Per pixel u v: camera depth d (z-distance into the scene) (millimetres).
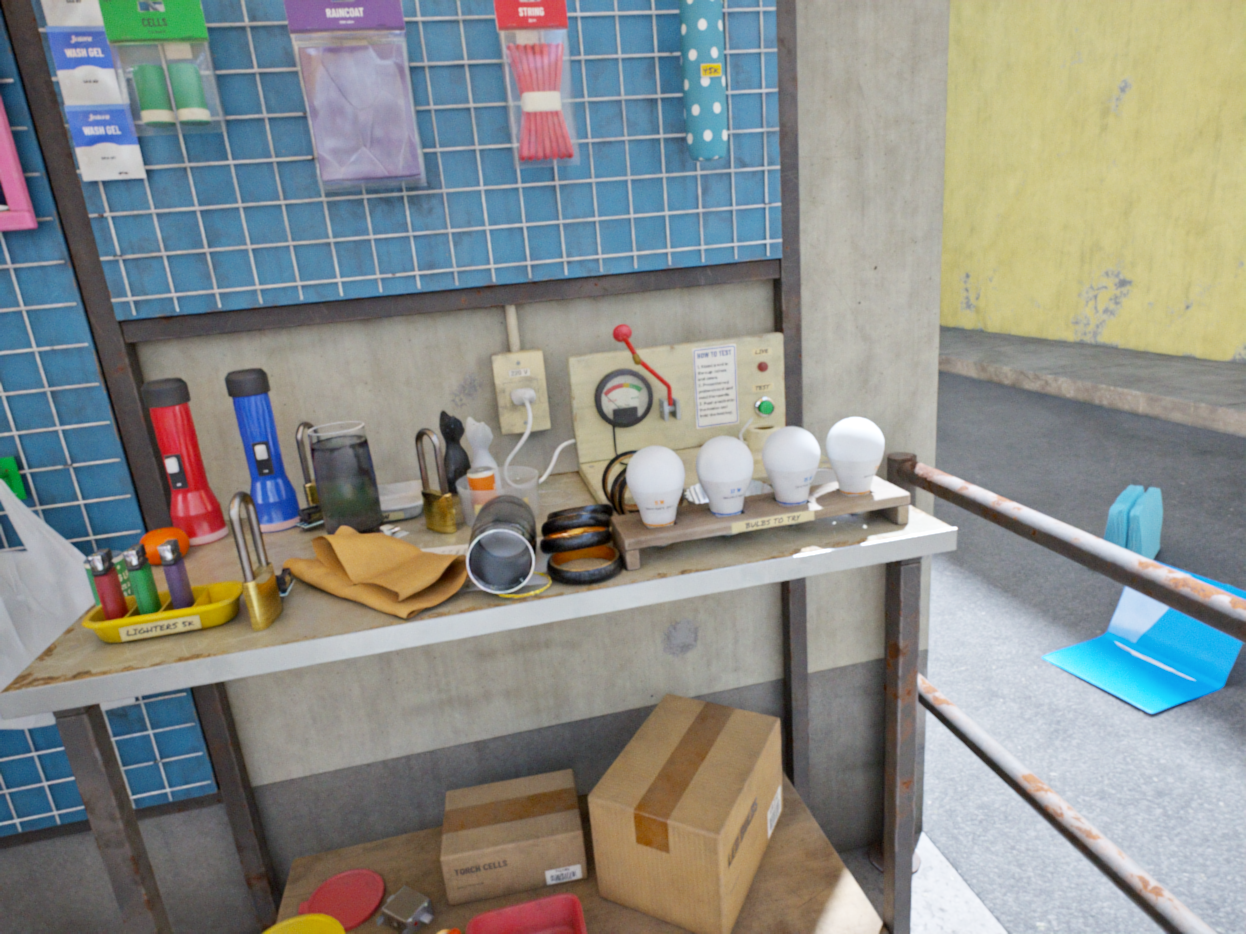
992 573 2605
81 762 678
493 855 1047
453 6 932
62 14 844
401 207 978
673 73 1008
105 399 961
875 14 1090
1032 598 2412
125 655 664
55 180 895
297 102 923
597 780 1324
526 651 1230
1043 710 1866
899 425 1272
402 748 1227
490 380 1106
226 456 1054
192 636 689
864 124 1128
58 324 928
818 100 1104
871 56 1104
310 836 1232
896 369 1244
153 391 877
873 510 849
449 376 1091
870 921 980
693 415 1096
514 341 1081
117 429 976
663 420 1088
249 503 692
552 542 756
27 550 987
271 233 953
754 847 1052
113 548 1009
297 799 1210
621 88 995
